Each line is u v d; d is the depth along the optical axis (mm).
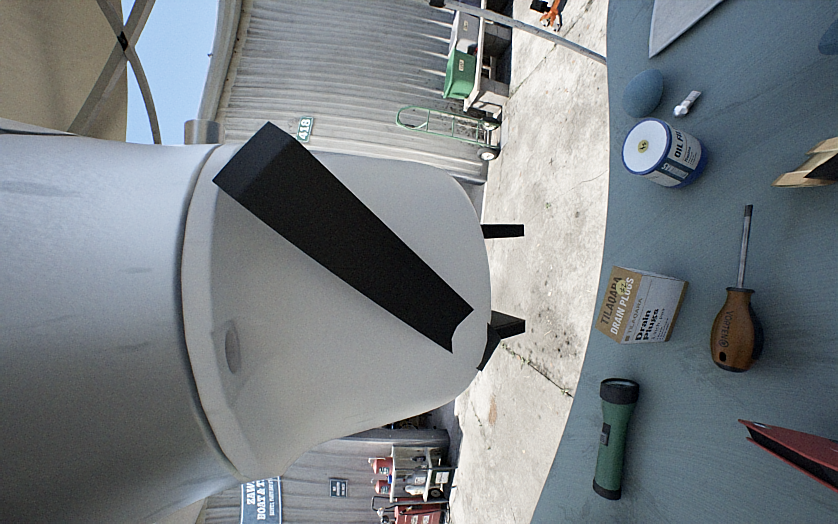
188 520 54
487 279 61
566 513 396
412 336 51
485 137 3302
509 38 2797
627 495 302
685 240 292
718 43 268
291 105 2897
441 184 61
